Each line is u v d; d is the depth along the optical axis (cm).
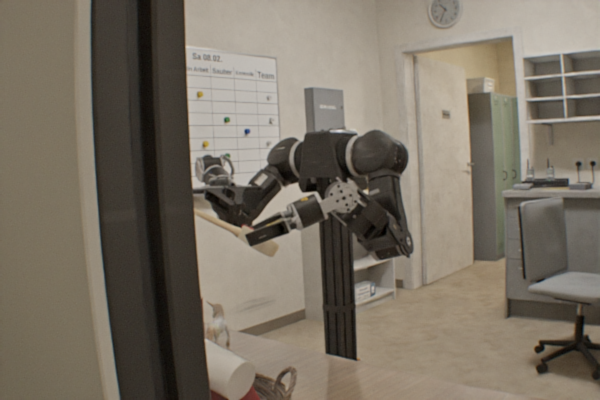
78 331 18.3
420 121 482.7
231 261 356.4
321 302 398.6
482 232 581.4
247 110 363.4
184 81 20.0
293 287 400.7
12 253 22.6
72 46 16.8
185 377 20.0
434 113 500.6
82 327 18.1
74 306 18.3
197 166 128.2
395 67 472.0
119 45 17.9
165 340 20.1
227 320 353.7
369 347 337.6
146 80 19.4
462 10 423.3
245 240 105.8
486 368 286.3
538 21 384.3
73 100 17.0
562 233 299.5
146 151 19.7
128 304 18.3
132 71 19.3
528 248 280.9
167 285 19.6
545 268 288.1
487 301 421.3
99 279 17.5
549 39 380.5
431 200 496.1
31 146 19.9
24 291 22.0
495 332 345.0
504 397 91.4
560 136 383.6
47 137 18.7
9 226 22.6
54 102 18.1
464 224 549.3
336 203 104.8
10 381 25.7
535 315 363.0
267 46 378.8
